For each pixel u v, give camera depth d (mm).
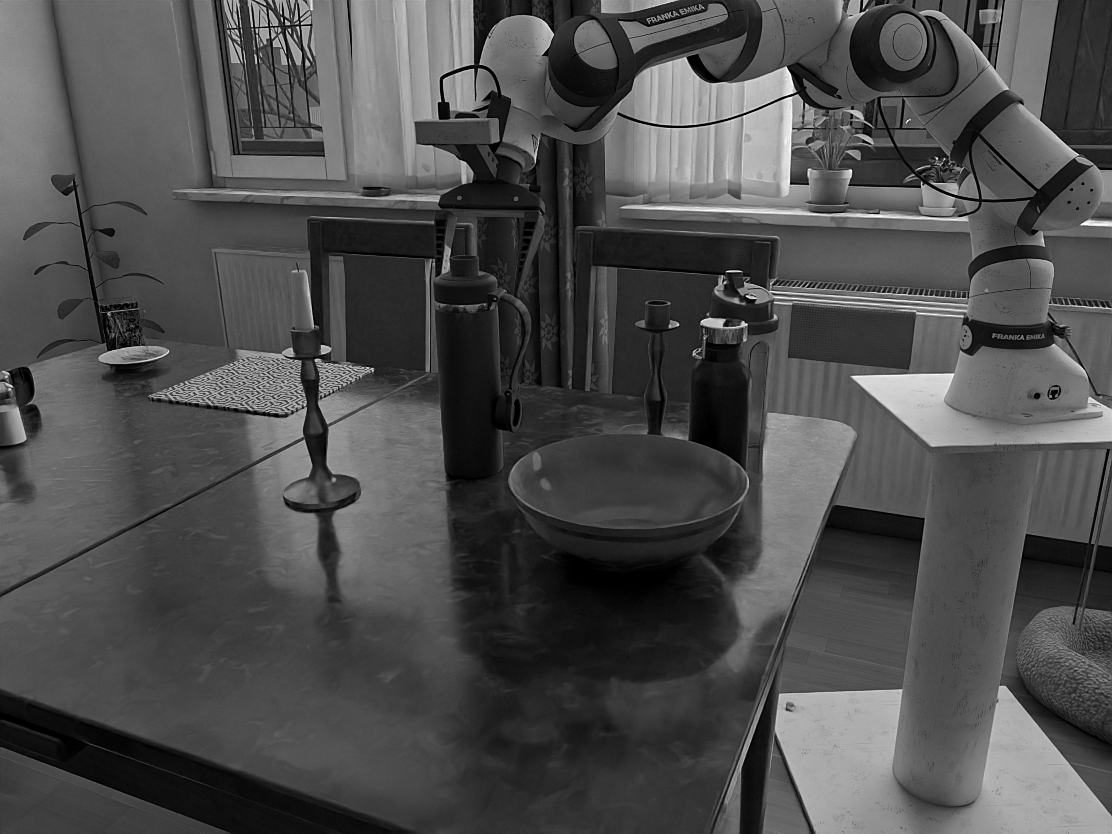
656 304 1130
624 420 1315
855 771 1700
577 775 632
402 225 1886
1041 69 2180
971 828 1565
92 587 884
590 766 641
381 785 625
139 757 679
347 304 1972
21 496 1090
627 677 737
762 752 1414
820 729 1812
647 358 1755
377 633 802
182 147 3206
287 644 788
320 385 1481
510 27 1104
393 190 3009
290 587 879
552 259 2383
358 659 766
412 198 2841
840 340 2189
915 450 2392
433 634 800
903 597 2302
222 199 3100
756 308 1141
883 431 2415
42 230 3313
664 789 618
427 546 956
